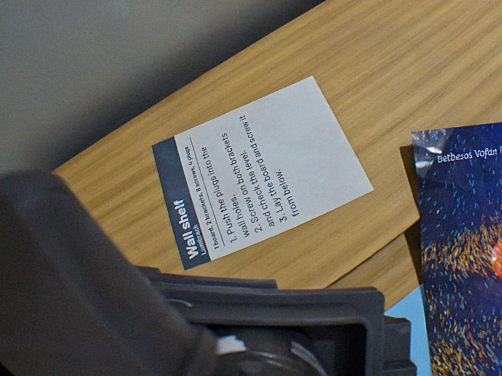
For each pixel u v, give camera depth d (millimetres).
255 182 248
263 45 309
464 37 278
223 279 137
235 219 237
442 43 279
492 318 185
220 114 281
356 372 104
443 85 260
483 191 220
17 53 210
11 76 219
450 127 243
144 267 146
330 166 245
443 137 230
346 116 262
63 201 55
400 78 270
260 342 88
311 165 247
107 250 54
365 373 96
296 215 231
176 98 296
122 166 272
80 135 307
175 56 305
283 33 312
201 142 271
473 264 205
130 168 270
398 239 227
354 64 284
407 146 242
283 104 276
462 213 216
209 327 107
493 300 191
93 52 250
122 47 263
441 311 195
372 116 258
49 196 52
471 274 202
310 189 239
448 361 178
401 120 253
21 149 273
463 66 265
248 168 254
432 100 256
